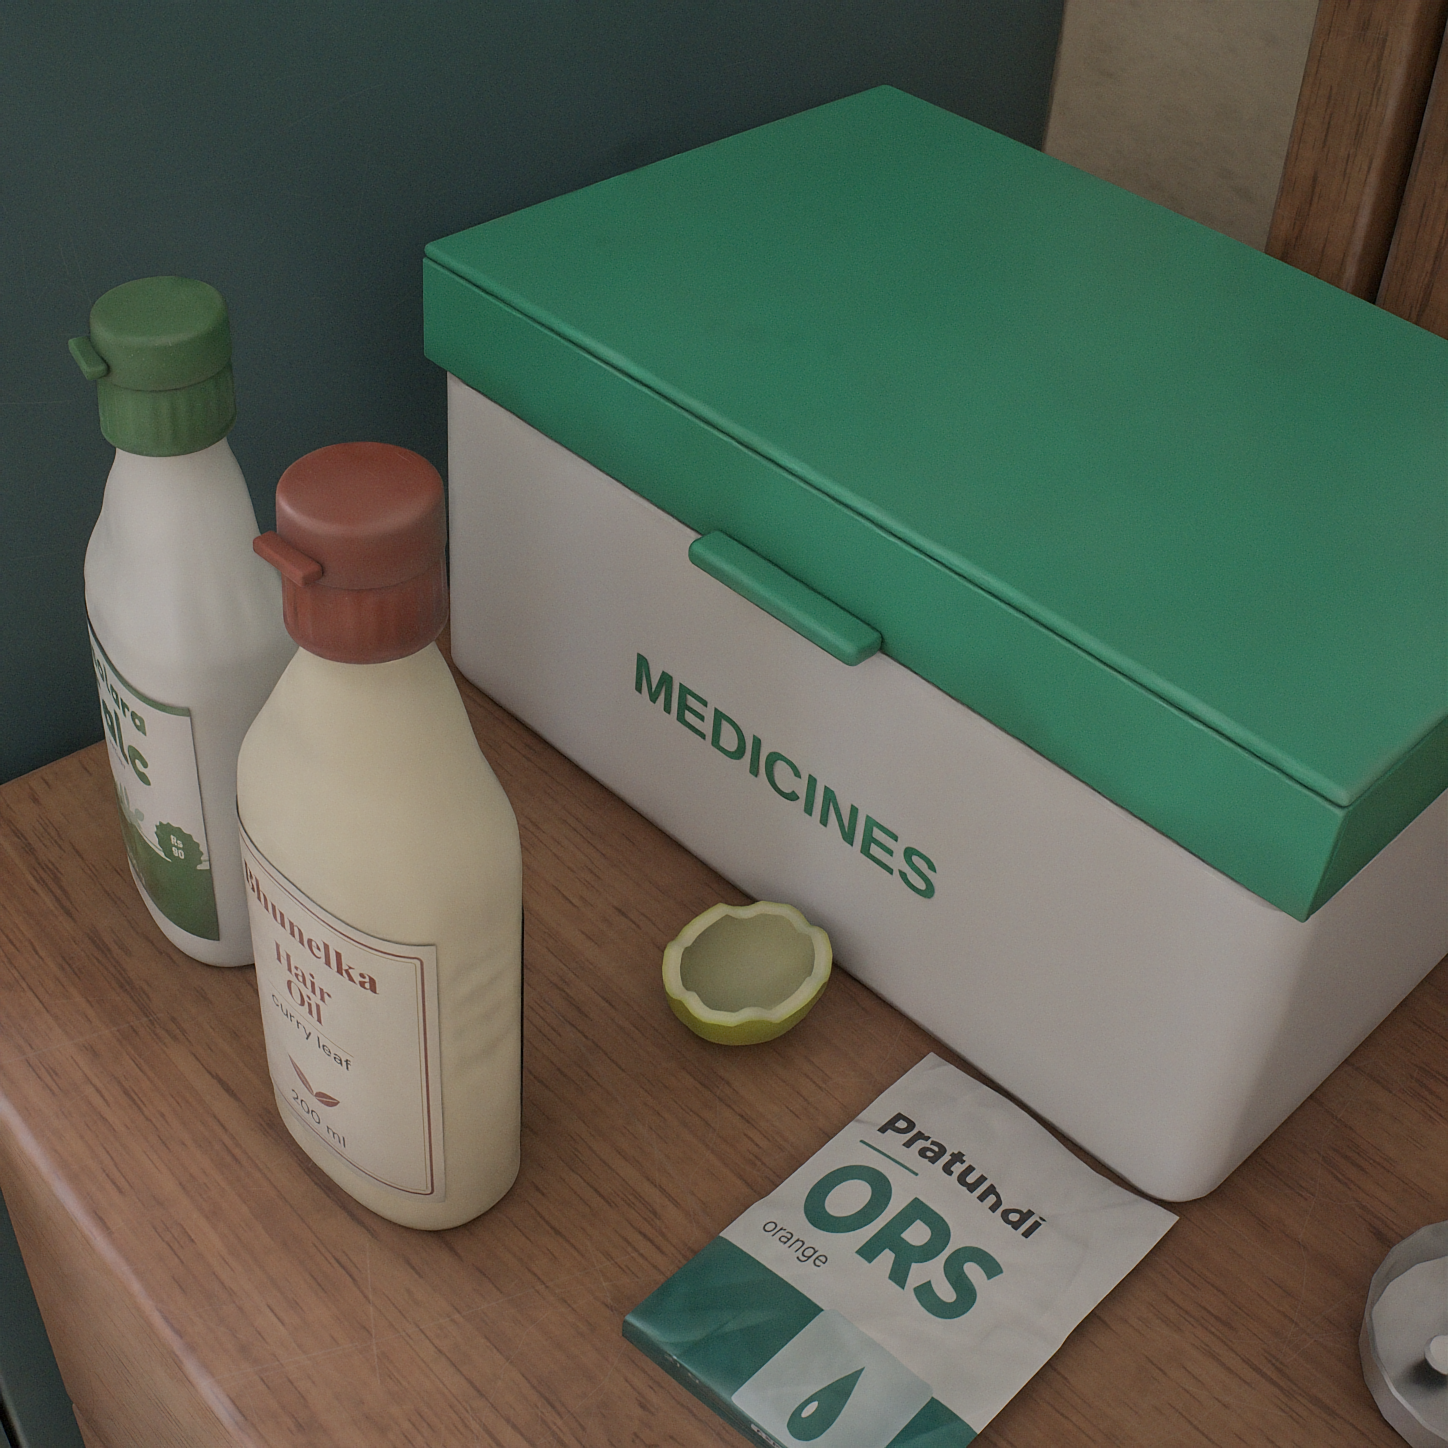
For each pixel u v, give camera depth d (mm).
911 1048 466
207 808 439
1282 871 361
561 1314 403
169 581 413
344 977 372
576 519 489
